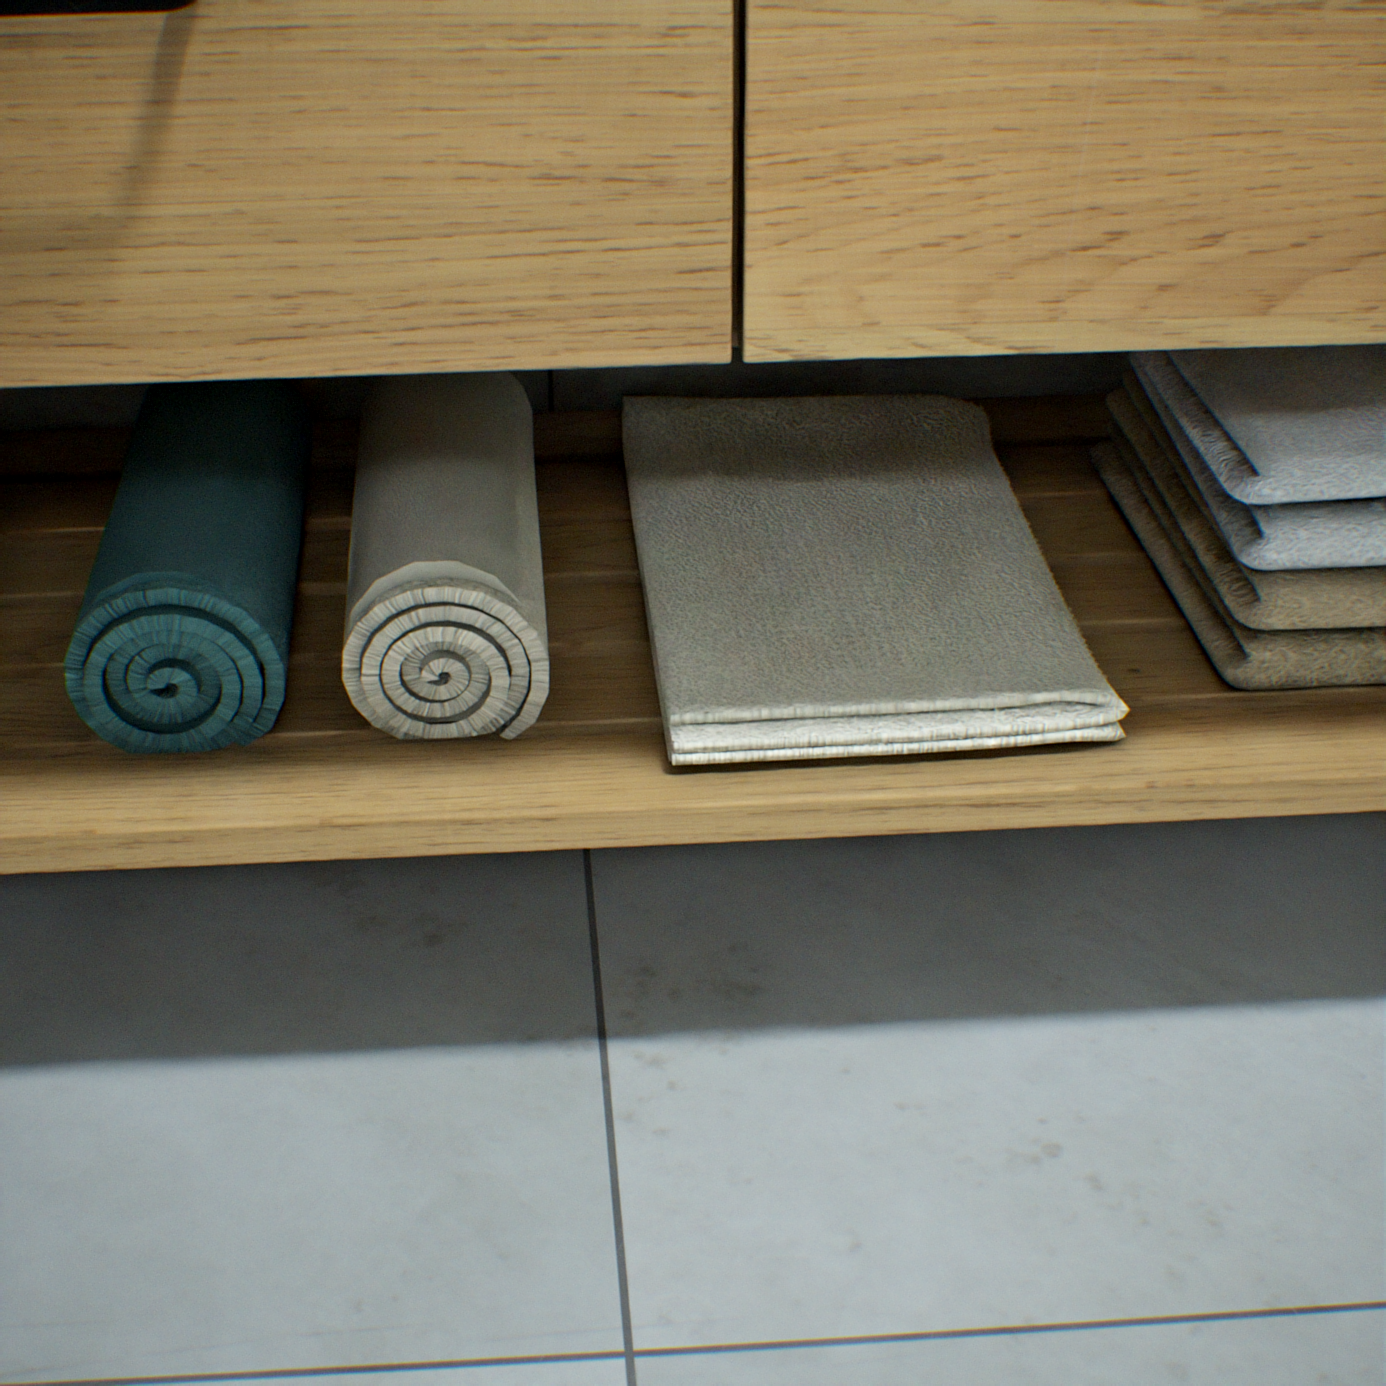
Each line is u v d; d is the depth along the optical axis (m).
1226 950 1.175
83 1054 1.108
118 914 1.207
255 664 1.021
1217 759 1.033
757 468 1.252
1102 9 0.823
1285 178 0.857
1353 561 1.048
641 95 0.826
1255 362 1.113
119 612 1.011
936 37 0.823
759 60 0.823
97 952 1.178
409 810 1.000
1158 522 1.203
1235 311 0.881
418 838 1.001
